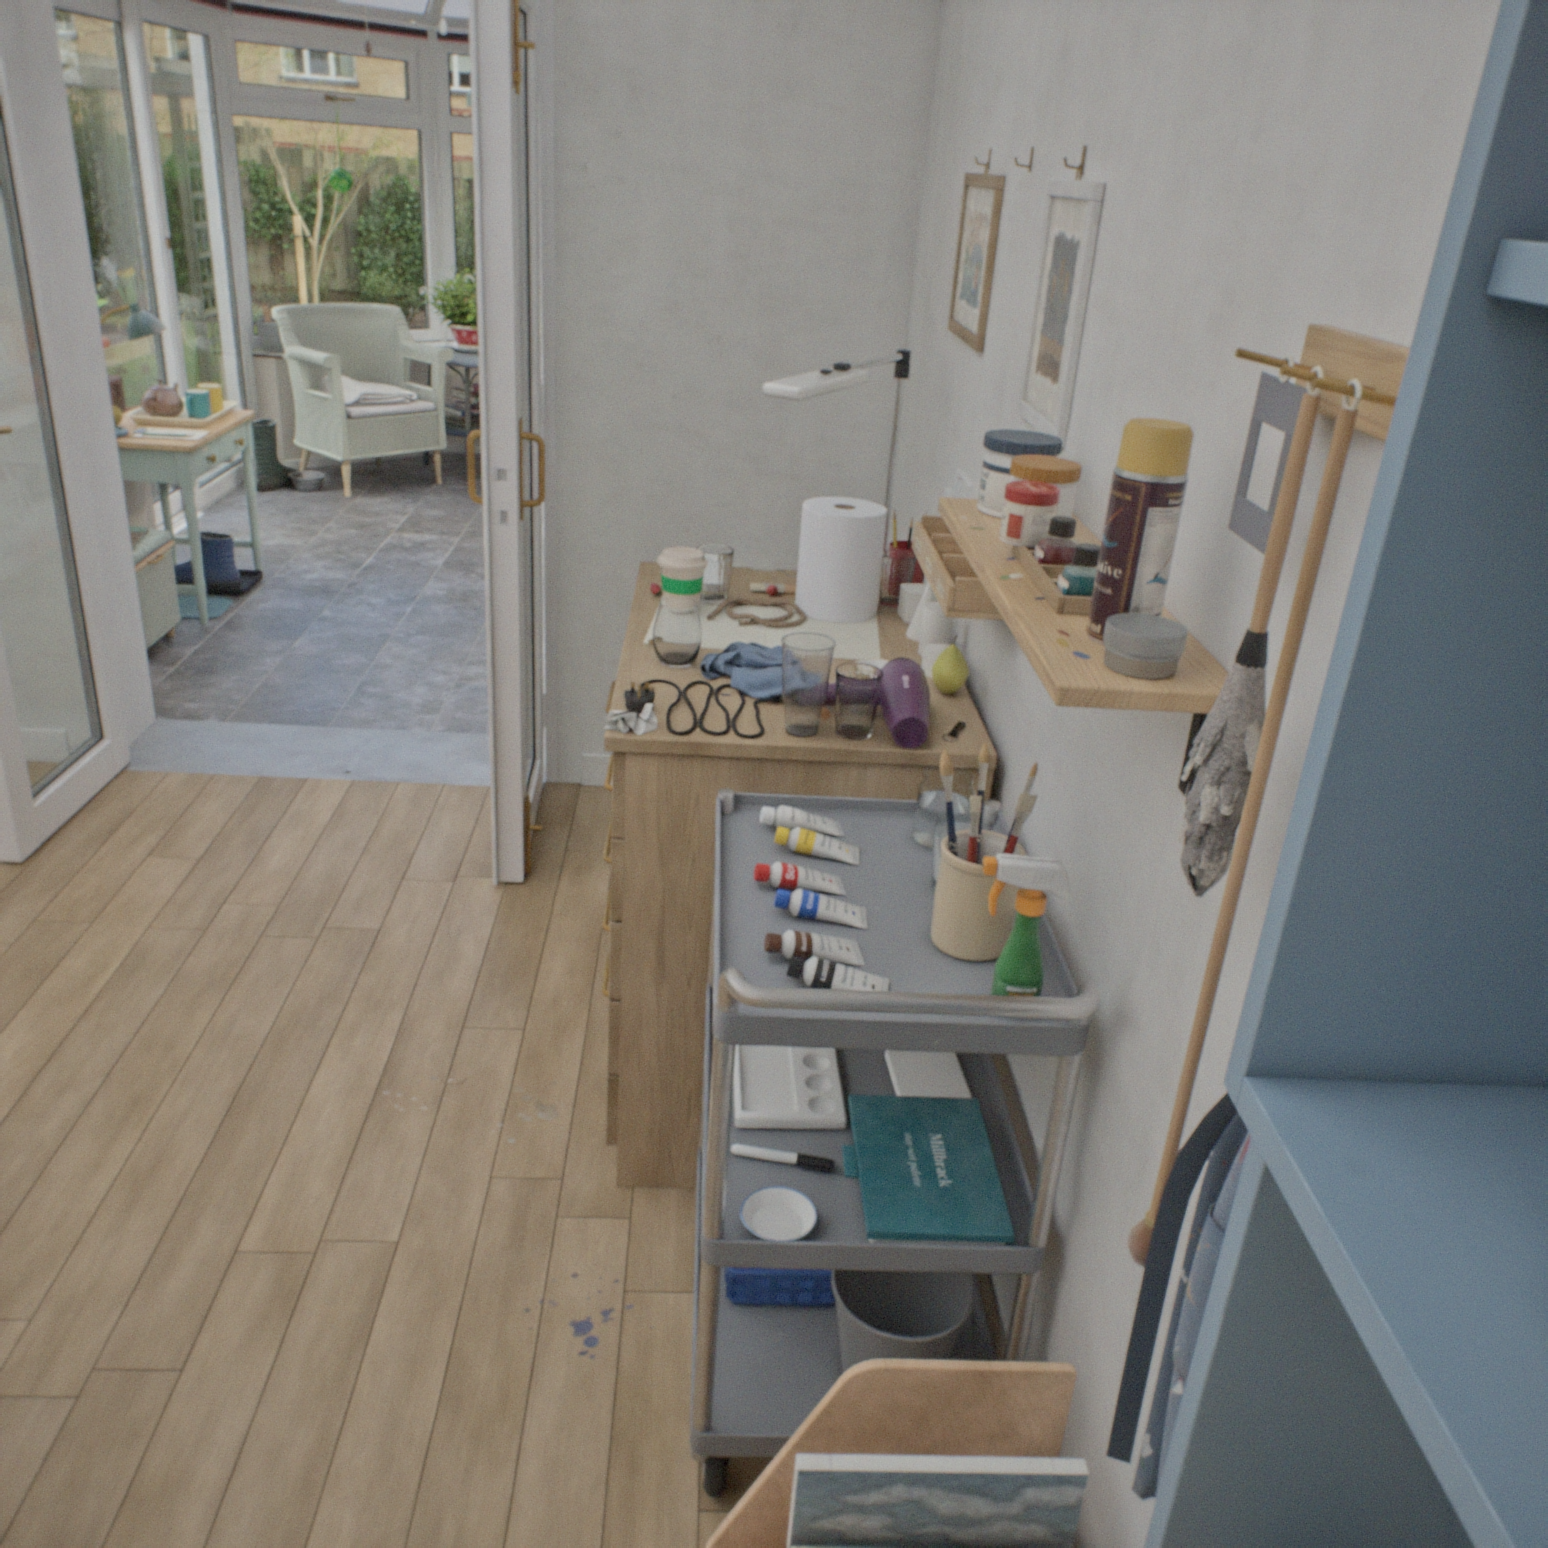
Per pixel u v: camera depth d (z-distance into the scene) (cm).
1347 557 99.7
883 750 200.9
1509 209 45.6
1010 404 214.3
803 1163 172.9
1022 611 132.8
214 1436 186.0
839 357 336.4
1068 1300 161.3
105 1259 213.2
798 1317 192.1
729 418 341.7
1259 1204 63.8
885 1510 139.3
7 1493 176.7
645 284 327.6
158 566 446.6
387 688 438.4
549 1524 177.3
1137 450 117.3
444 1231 223.0
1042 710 185.6
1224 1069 118.0
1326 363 100.7
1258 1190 63.5
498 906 318.4
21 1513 174.4
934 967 159.8
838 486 350.0
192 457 459.0
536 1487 182.0
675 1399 196.2
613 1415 193.2
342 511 636.8
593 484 347.4
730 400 339.8
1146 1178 136.3
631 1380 198.6
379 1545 173.3
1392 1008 59.3
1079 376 174.7
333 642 474.1
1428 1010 59.5
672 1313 210.5
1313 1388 69.1
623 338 332.6
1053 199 189.7
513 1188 233.2
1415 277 92.0
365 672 450.1
